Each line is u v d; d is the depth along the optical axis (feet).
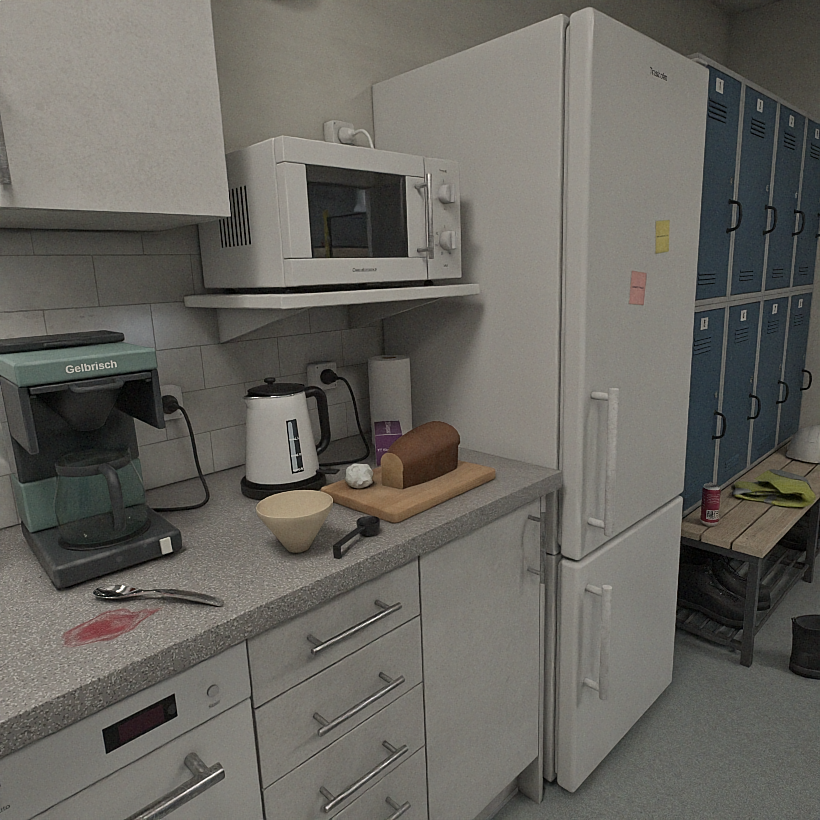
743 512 7.422
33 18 2.677
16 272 3.641
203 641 2.591
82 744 2.368
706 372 7.264
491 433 5.014
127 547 3.128
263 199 3.652
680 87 4.798
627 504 5.088
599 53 3.944
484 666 4.322
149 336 4.234
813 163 9.221
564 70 4.052
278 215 3.574
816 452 9.028
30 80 2.698
